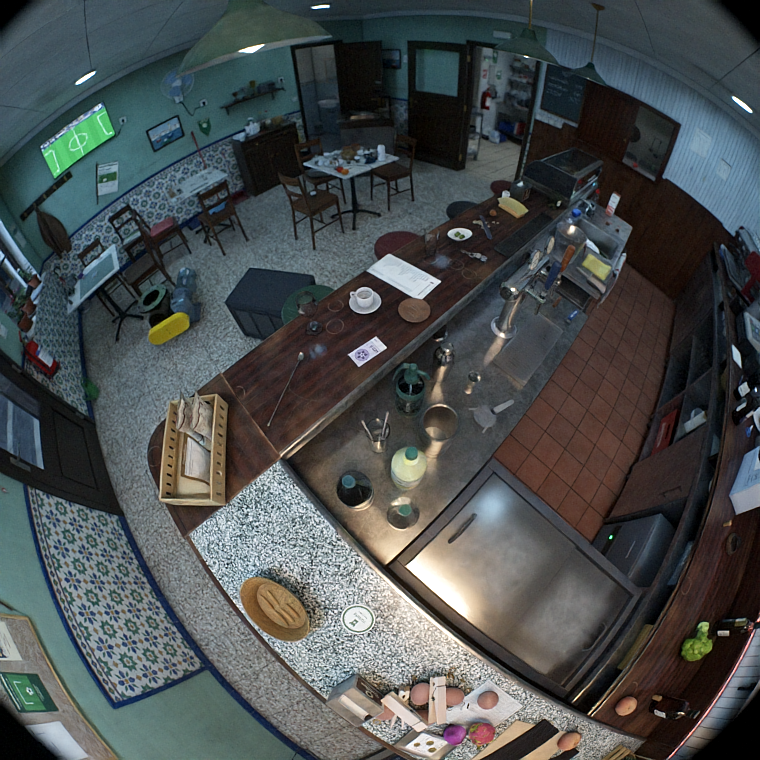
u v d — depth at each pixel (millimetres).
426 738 388
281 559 721
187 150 2880
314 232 2872
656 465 1293
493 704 409
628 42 865
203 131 2839
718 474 677
